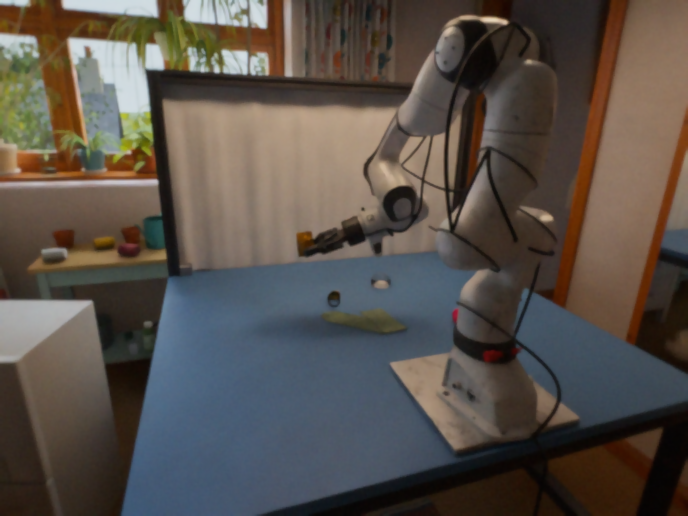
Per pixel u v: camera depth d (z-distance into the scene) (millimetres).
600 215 1768
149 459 699
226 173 1478
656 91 1515
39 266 1684
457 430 763
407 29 2316
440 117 847
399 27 2298
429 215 1797
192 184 1456
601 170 1747
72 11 1973
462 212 723
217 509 613
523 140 669
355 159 1618
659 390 918
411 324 1183
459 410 804
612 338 1136
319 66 2152
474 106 1652
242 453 716
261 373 940
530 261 766
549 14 2576
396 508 1504
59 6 1952
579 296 1901
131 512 605
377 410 831
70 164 2140
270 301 1306
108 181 2217
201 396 858
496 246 709
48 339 1126
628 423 841
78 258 1787
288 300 1316
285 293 1368
